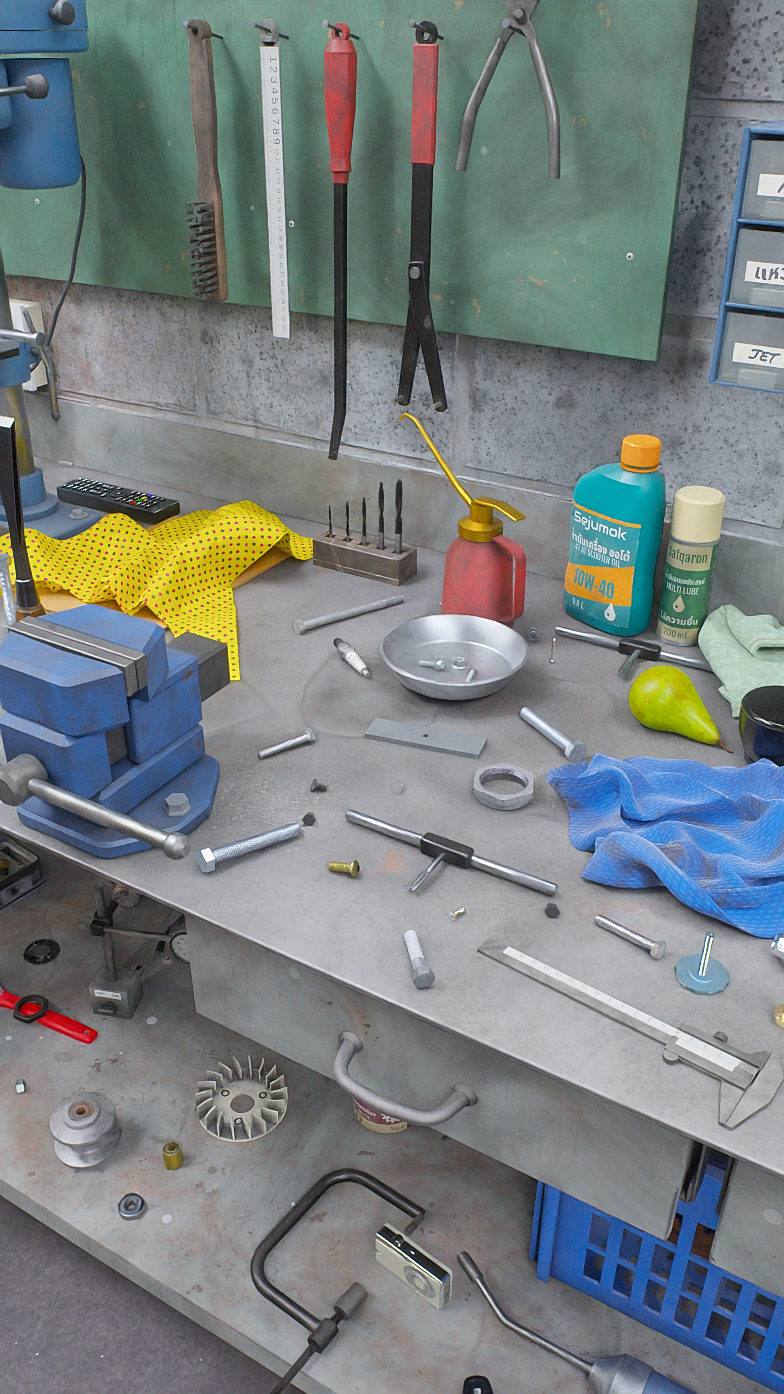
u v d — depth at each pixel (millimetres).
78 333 1593
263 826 937
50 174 1301
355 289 1294
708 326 1144
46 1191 1403
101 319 1559
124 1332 1429
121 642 867
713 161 1069
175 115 1313
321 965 798
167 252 1407
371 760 1022
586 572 1229
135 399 1593
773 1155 662
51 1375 1380
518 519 1145
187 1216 1375
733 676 1092
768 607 1237
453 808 960
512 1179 1423
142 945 1765
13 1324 1436
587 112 1076
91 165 1408
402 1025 839
